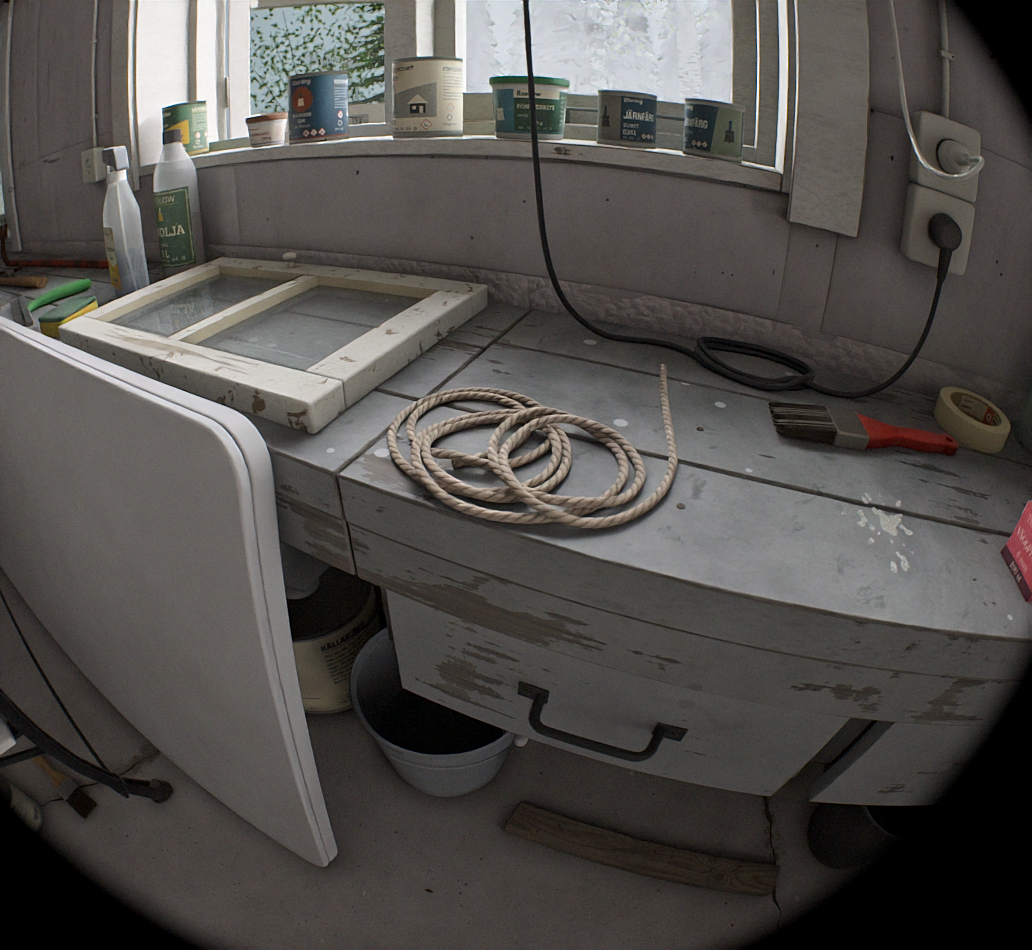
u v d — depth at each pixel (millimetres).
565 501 351
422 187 711
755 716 333
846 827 498
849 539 315
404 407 484
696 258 595
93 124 969
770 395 504
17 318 744
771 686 305
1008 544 259
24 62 1063
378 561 424
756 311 586
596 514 358
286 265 807
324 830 592
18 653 903
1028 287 383
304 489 424
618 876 623
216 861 606
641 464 395
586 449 426
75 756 550
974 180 361
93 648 764
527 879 635
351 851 676
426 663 480
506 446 400
